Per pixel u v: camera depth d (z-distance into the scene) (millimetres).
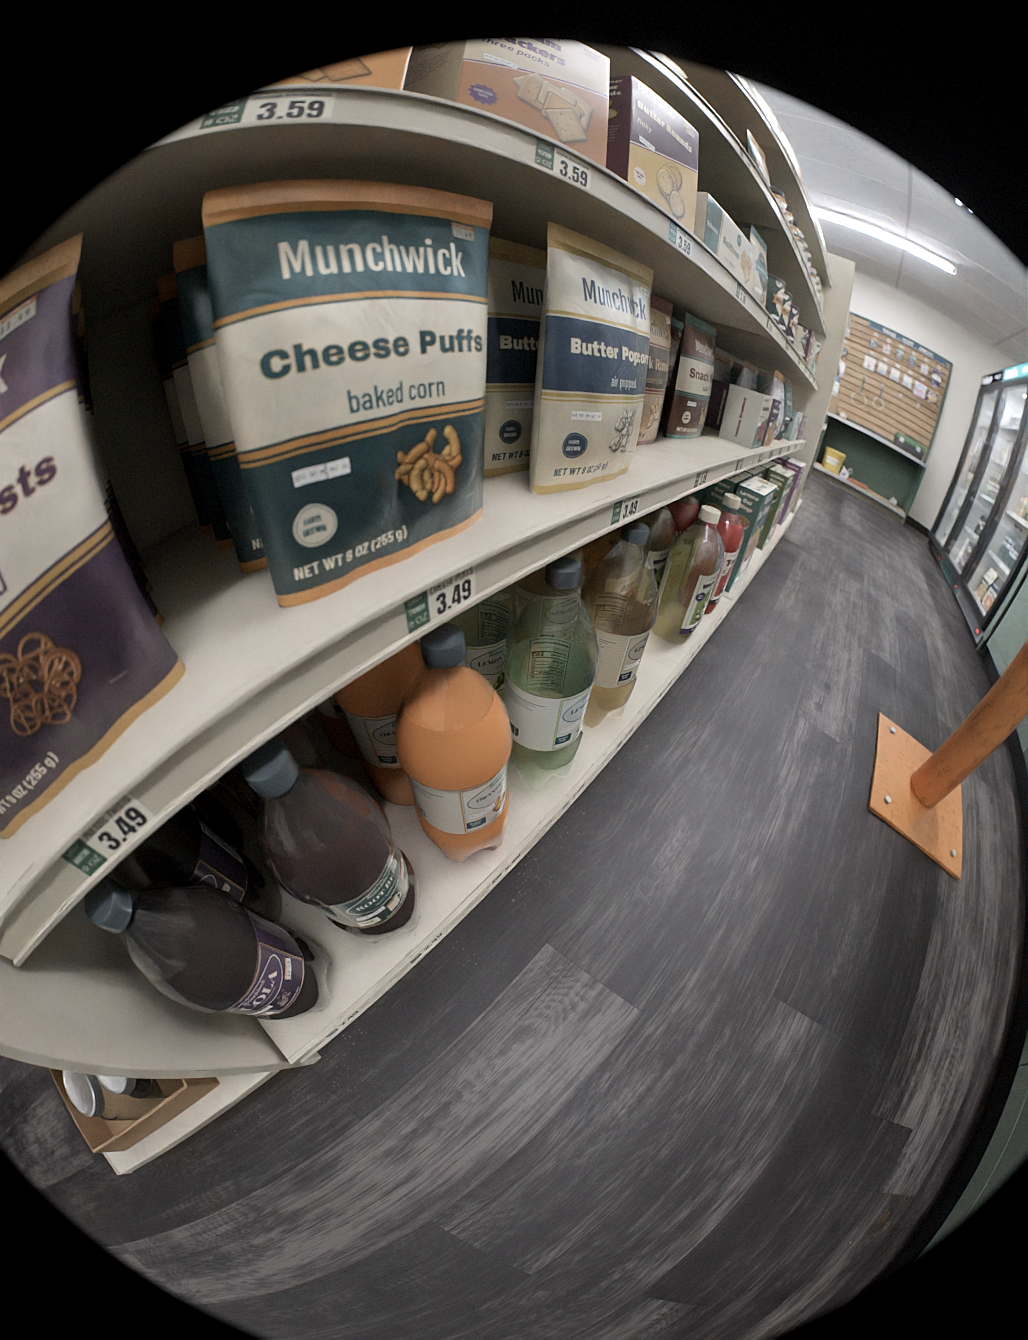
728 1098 369
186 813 286
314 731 614
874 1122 259
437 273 133
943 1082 247
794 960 505
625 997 491
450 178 93
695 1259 159
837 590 1342
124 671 137
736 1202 232
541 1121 368
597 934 555
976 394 1301
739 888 598
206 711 163
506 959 528
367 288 115
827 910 556
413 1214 247
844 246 1013
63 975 117
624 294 228
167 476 280
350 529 200
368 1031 440
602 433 309
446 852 463
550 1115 375
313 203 66
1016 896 466
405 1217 242
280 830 248
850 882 586
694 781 737
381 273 114
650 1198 268
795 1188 219
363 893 280
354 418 158
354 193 72
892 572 1656
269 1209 195
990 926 443
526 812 545
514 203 137
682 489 463
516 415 325
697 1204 246
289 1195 227
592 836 662
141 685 150
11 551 62
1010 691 415
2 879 80
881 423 2437
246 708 178
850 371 2302
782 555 1479
